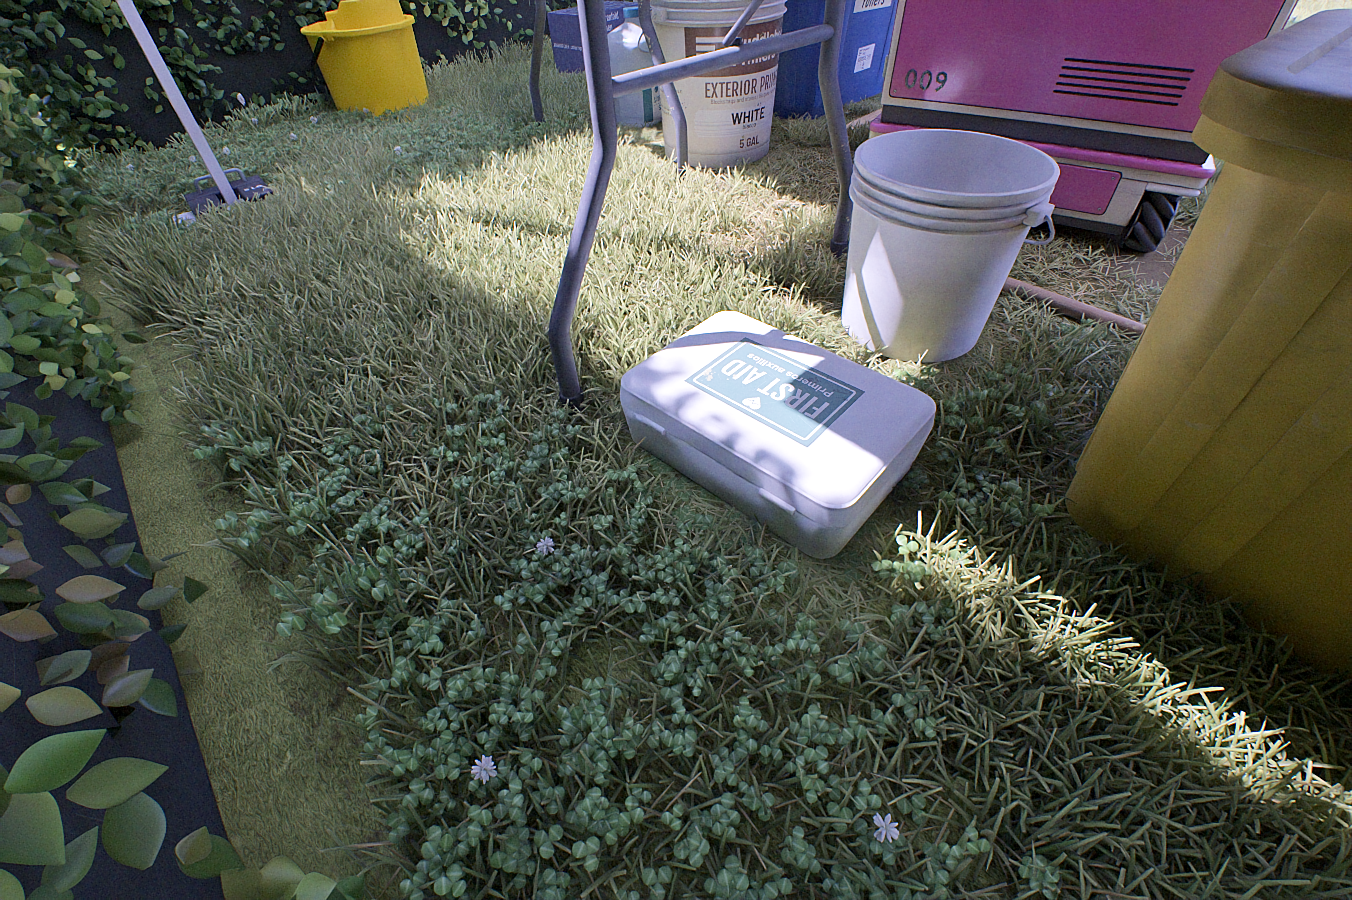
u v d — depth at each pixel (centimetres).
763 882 39.1
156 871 31.1
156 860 31.7
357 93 169.7
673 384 63.4
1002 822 40.8
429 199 126.1
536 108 157.6
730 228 108.0
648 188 122.2
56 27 139.0
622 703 48.3
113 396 73.3
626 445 70.5
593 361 76.5
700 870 39.7
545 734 46.8
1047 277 90.7
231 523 56.6
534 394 75.2
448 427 66.8
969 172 78.8
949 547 55.2
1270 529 44.2
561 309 65.1
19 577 34.8
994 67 91.0
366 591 50.1
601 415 70.5
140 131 164.4
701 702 48.1
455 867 35.7
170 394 82.5
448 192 121.1
